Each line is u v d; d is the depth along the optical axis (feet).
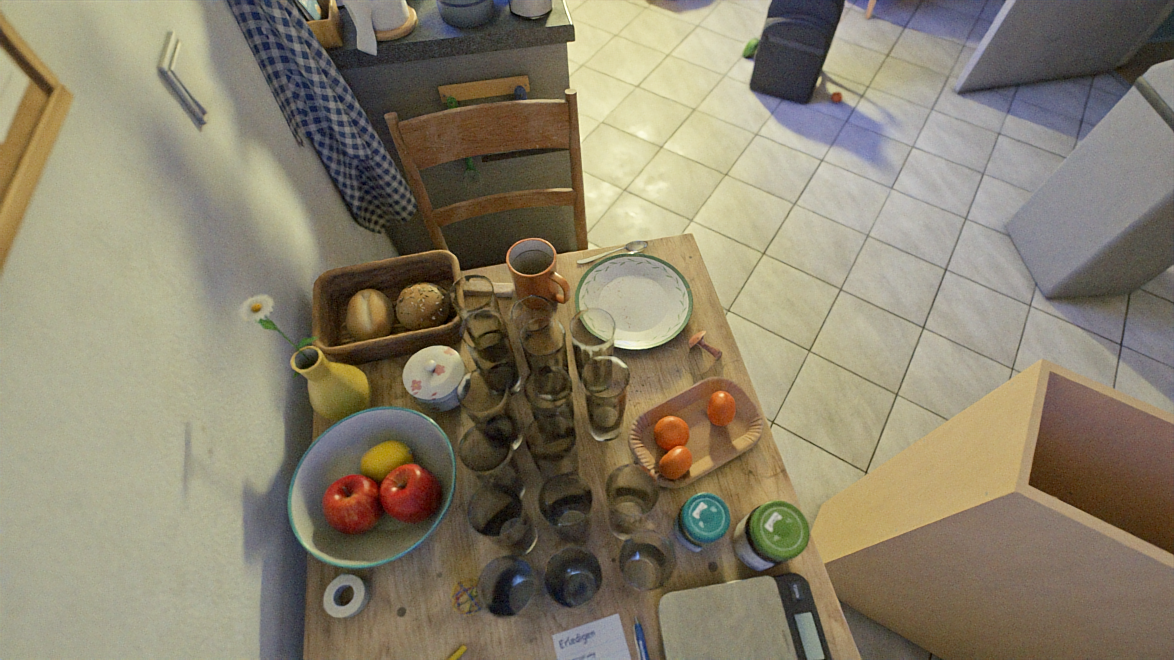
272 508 2.274
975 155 7.372
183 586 1.693
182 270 1.993
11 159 1.343
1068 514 2.084
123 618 1.455
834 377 5.621
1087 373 5.703
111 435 1.536
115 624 1.427
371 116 4.035
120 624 1.442
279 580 2.220
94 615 1.371
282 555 2.278
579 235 4.279
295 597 2.313
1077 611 2.619
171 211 1.996
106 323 1.596
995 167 7.260
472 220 5.197
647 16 8.910
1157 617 2.301
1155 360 5.798
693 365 2.852
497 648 2.186
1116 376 5.694
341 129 3.419
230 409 2.119
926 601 3.547
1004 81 8.017
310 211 3.326
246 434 2.193
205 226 2.192
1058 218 5.891
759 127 7.565
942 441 3.041
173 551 1.681
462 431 2.646
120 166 1.779
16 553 1.206
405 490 2.215
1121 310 6.119
